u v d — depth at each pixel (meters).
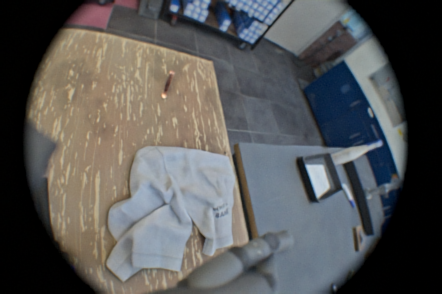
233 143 1.639
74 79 0.388
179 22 2.005
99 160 0.354
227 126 1.690
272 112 2.193
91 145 0.356
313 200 0.618
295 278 0.464
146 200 0.349
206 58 1.962
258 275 0.109
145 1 1.596
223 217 0.415
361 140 2.083
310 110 2.827
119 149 0.384
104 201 0.329
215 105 0.597
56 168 0.303
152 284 0.307
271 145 0.648
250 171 0.543
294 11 2.640
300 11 2.646
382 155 1.842
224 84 1.930
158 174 0.386
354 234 0.710
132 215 0.325
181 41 1.869
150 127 0.445
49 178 0.290
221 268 0.106
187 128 0.501
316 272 0.513
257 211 0.495
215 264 0.109
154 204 0.365
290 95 2.657
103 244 0.297
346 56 2.212
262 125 1.978
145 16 1.740
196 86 0.588
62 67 0.380
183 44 1.864
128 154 0.391
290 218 0.549
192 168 0.448
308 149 0.774
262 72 2.496
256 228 0.474
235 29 2.270
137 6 1.759
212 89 0.623
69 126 0.345
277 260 0.460
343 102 2.305
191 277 0.101
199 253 0.379
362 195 0.810
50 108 0.335
